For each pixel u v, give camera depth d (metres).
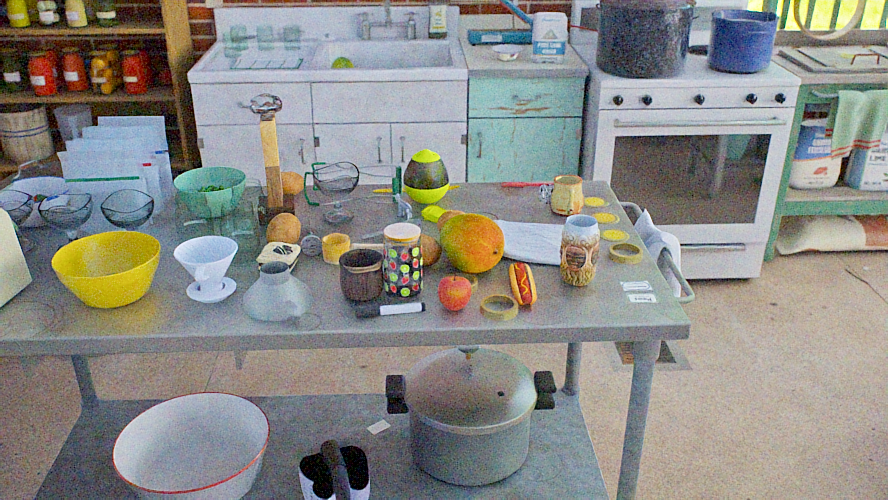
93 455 2.160
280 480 2.077
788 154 3.457
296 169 3.309
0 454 2.540
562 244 1.644
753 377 2.905
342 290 1.600
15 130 3.502
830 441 2.599
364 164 3.313
